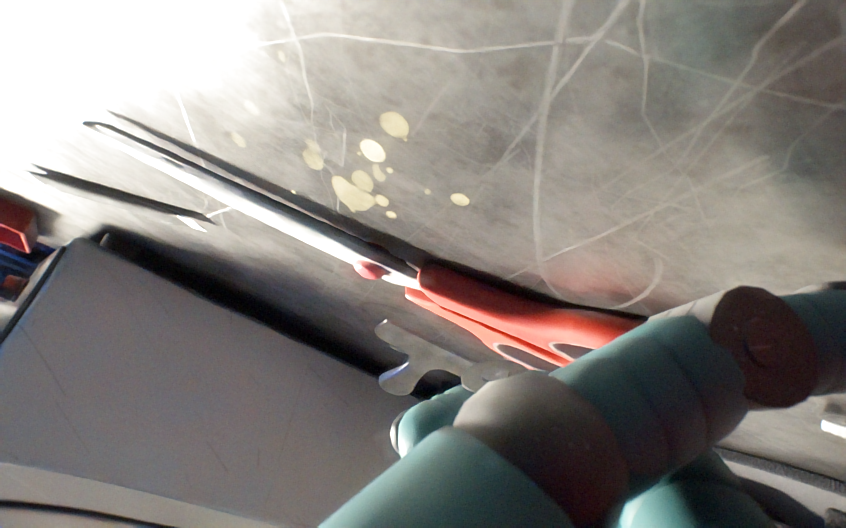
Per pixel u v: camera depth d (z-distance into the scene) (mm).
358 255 170
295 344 440
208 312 401
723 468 78
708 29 61
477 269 165
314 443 447
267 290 356
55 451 344
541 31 71
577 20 67
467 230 140
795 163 75
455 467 58
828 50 60
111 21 111
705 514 69
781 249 95
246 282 358
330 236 169
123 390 367
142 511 389
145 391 375
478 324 183
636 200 98
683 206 95
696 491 72
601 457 61
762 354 72
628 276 129
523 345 185
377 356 461
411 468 60
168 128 154
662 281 125
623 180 94
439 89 90
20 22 128
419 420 101
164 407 381
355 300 278
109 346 363
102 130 161
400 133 108
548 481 58
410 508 55
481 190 117
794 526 376
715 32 61
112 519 380
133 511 386
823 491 237
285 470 432
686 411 66
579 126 85
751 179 82
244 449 413
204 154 162
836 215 82
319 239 171
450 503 54
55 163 247
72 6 111
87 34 120
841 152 71
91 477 356
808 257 95
